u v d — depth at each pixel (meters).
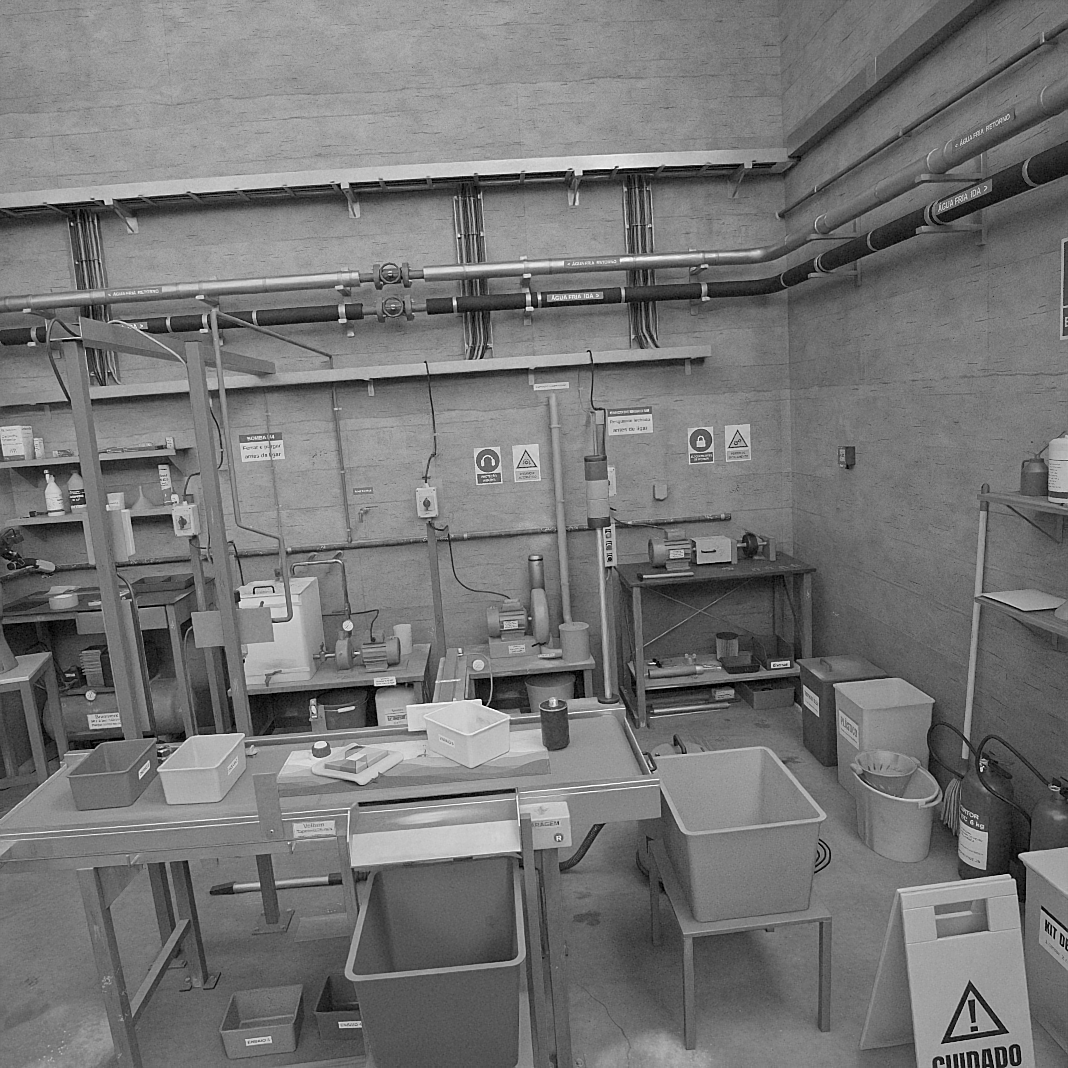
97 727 3.907
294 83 3.954
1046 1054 1.861
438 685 2.515
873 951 2.287
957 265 2.734
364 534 4.339
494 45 3.991
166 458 4.202
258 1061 2.030
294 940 2.515
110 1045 2.103
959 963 1.665
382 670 3.936
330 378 4.066
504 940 1.851
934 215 2.509
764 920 1.952
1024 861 1.960
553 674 4.304
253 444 4.220
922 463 3.075
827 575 4.063
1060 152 1.928
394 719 4.030
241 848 1.790
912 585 3.221
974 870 2.530
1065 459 2.072
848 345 3.623
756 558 4.265
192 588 4.037
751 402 4.370
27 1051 2.088
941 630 3.026
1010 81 2.363
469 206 4.072
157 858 1.780
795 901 1.967
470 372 4.242
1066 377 2.252
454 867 1.830
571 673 4.236
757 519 4.477
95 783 1.858
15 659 3.233
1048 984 1.910
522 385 4.271
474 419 4.282
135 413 4.154
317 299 4.129
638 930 2.470
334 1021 2.076
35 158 3.921
